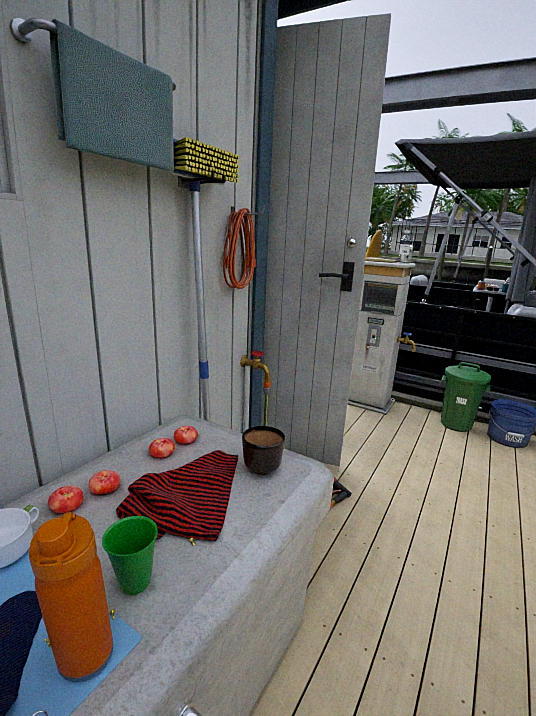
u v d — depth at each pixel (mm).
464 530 1532
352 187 1530
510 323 2912
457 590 1253
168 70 986
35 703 428
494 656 1039
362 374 2616
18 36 669
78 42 697
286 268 1722
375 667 1007
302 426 1930
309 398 1871
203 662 530
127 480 861
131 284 1032
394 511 1632
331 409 1848
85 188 862
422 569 1336
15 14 664
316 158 1544
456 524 1565
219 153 1086
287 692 939
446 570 1334
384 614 1162
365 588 1253
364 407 2638
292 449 1990
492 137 2708
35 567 391
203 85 1104
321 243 1637
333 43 1402
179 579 616
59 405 916
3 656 473
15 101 699
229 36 1151
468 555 1403
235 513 775
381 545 1441
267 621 820
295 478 901
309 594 1223
